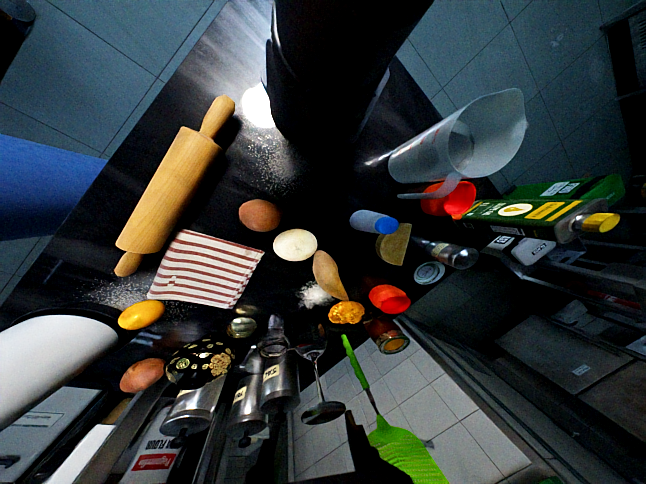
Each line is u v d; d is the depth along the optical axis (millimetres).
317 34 118
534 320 2066
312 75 154
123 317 296
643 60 1118
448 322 2061
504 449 767
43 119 791
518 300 2171
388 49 129
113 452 305
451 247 391
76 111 801
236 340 448
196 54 235
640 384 1411
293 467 1208
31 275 300
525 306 2261
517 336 2073
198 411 368
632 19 1019
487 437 818
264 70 248
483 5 941
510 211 334
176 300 371
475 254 366
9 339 253
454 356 1397
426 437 953
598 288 1355
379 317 501
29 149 532
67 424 915
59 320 295
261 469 118
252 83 258
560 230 264
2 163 450
